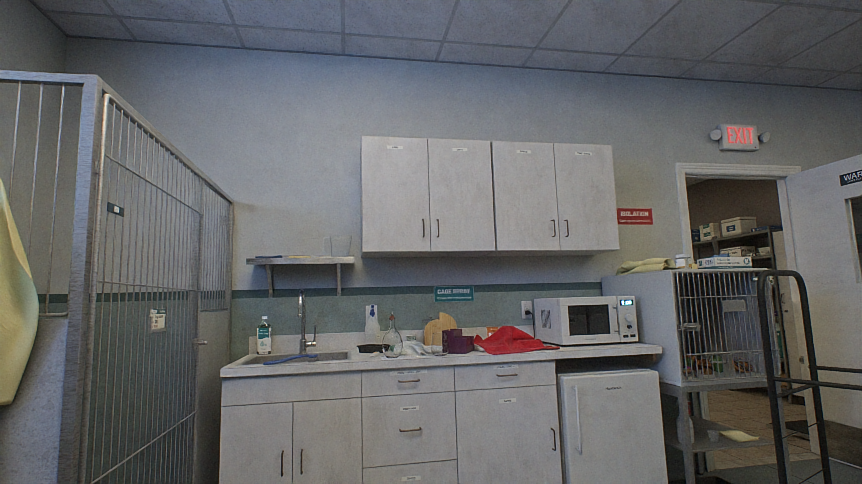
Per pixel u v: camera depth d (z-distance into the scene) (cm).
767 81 343.3
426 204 254.2
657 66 316.0
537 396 224.7
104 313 247.3
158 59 269.7
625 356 274.4
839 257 303.0
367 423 208.8
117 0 233.0
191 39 268.4
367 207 248.0
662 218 316.5
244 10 243.7
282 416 202.8
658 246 313.1
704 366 262.8
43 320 111.9
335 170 280.0
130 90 264.6
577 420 220.4
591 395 227.3
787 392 200.9
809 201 322.4
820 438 216.3
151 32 260.6
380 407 210.8
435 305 280.3
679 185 320.4
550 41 281.8
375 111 289.4
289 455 201.2
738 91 342.1
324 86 285.6
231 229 259.9
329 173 279.1
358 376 210.8
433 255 273.9
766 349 196.0
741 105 341.0
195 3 236.9
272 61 281.7
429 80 298.7
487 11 250.5
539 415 223.6
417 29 265.1
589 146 277.2
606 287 294.1
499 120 304.0
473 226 257.4
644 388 232.9
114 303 248.8
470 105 301.7
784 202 345.2
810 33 281.1
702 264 253.3
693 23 267.0
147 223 257.0
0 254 109.2
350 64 290.5
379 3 241.2
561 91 315.2
